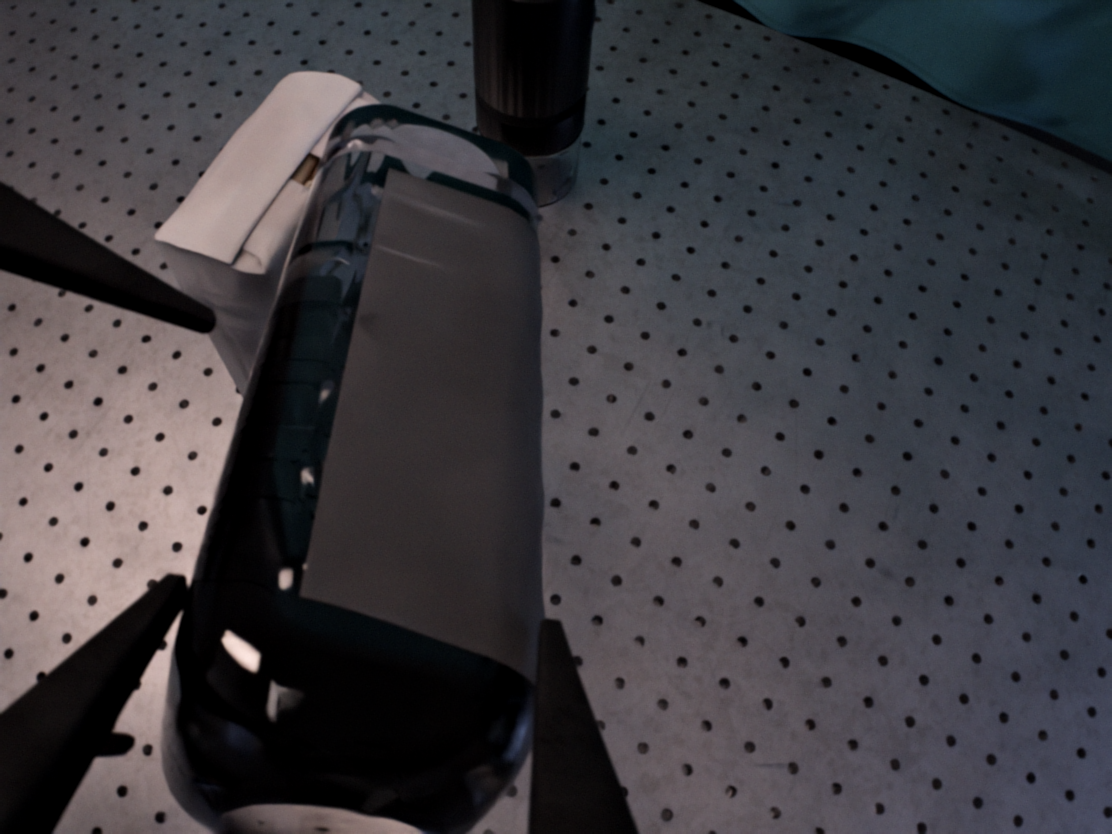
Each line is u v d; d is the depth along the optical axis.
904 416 0.533
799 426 0.527
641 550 0.490
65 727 0.122
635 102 0.637
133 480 0.495
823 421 0.529
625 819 0.121
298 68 0.642
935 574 0.489
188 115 0.619
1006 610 0.481
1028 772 0.442
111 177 0.592
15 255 0.173
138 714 0.439
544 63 0.472
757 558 0.490
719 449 0.519
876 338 0.557
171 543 0.480
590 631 0.469
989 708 0.457
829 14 0.657
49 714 0.123
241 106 0.623
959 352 0.555
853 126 0.637
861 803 0.434
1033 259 0.591
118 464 0.499
